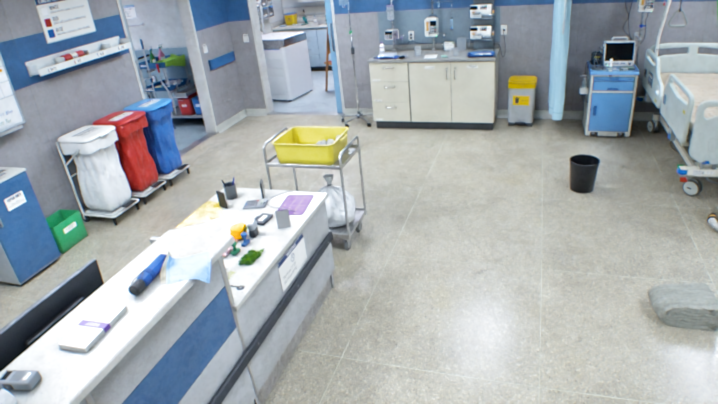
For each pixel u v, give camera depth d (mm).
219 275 2191
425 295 3430
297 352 3045
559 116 5432
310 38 9775
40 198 4461
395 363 2895
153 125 5267
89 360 1522
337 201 3923
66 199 4737
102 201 4702
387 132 6442
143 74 7981
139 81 5552
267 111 7616
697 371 2607
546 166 5109
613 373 2666
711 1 5283
